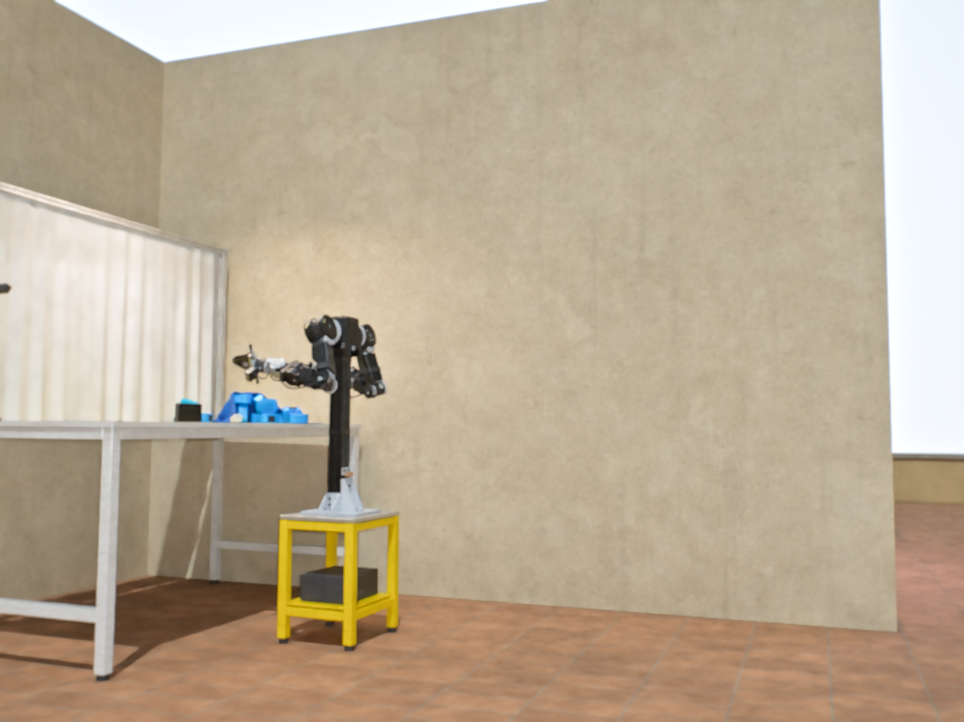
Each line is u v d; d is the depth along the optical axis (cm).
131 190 486.7
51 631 356.7
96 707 261.2
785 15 397.5
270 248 480.3
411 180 454.5
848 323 379.7
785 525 382.5
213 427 339.7
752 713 259.6
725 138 402.6
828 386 380.6
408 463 444.0
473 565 428.8
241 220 487.8
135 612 393.9
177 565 486.1
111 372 411.0
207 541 480.7
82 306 395.1
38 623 370.9
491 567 425.7
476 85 446.0
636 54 419.3
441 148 450.1
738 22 404.3
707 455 395.5
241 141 491.5
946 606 418.9
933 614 400.5
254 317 480.6
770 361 389.3
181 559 485.5
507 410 428.5
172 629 361.6
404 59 460.8
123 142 481.8
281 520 342.6
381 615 390.9
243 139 491.1
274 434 378.5
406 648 333.0
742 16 403.9
